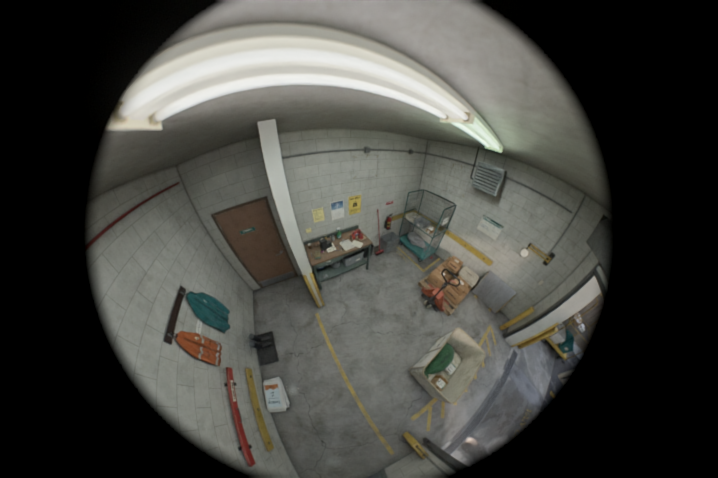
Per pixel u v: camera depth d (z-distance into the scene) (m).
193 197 1.252
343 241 2.761
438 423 0.612
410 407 0.946
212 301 1.150
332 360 1.672
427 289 2.472
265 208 1.968
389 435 0.628
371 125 1.522
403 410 0.927
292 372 1.448
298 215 2.324
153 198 0.577
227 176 1.422
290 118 0.832
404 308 2.394
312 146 1.802
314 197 2.288
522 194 1.252
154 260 0.531
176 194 0.947
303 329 2.098
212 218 1.553
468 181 2.184
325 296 2.697
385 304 2.507
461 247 2.743
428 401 0.958
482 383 0.870
